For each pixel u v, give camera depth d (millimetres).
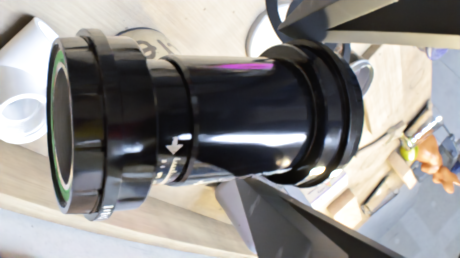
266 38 505
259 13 483
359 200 1253
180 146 101
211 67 108
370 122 804
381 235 2426
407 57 741
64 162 119
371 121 803
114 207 95
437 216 2303
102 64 91
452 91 2096
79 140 87
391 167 1206
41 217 423
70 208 96
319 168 114
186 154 103
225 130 102
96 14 401
